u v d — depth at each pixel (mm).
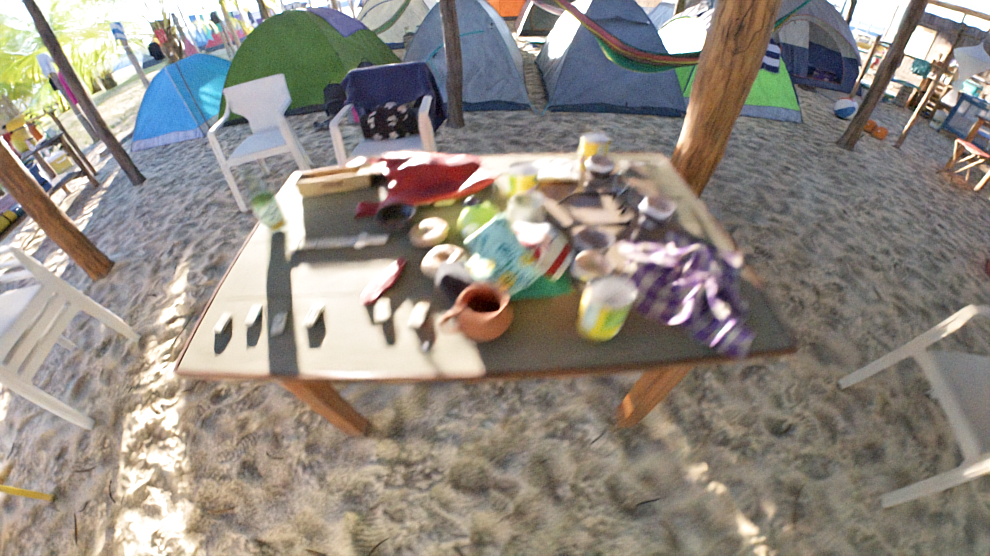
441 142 2843
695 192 1491
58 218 1581
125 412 1282
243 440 1218
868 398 1139
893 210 2047
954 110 3092
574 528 984
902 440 988
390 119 1928
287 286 755
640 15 2788
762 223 1961
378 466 1158
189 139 3704
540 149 2664
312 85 3546
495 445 1197
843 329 1386
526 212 764
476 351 620
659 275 694
